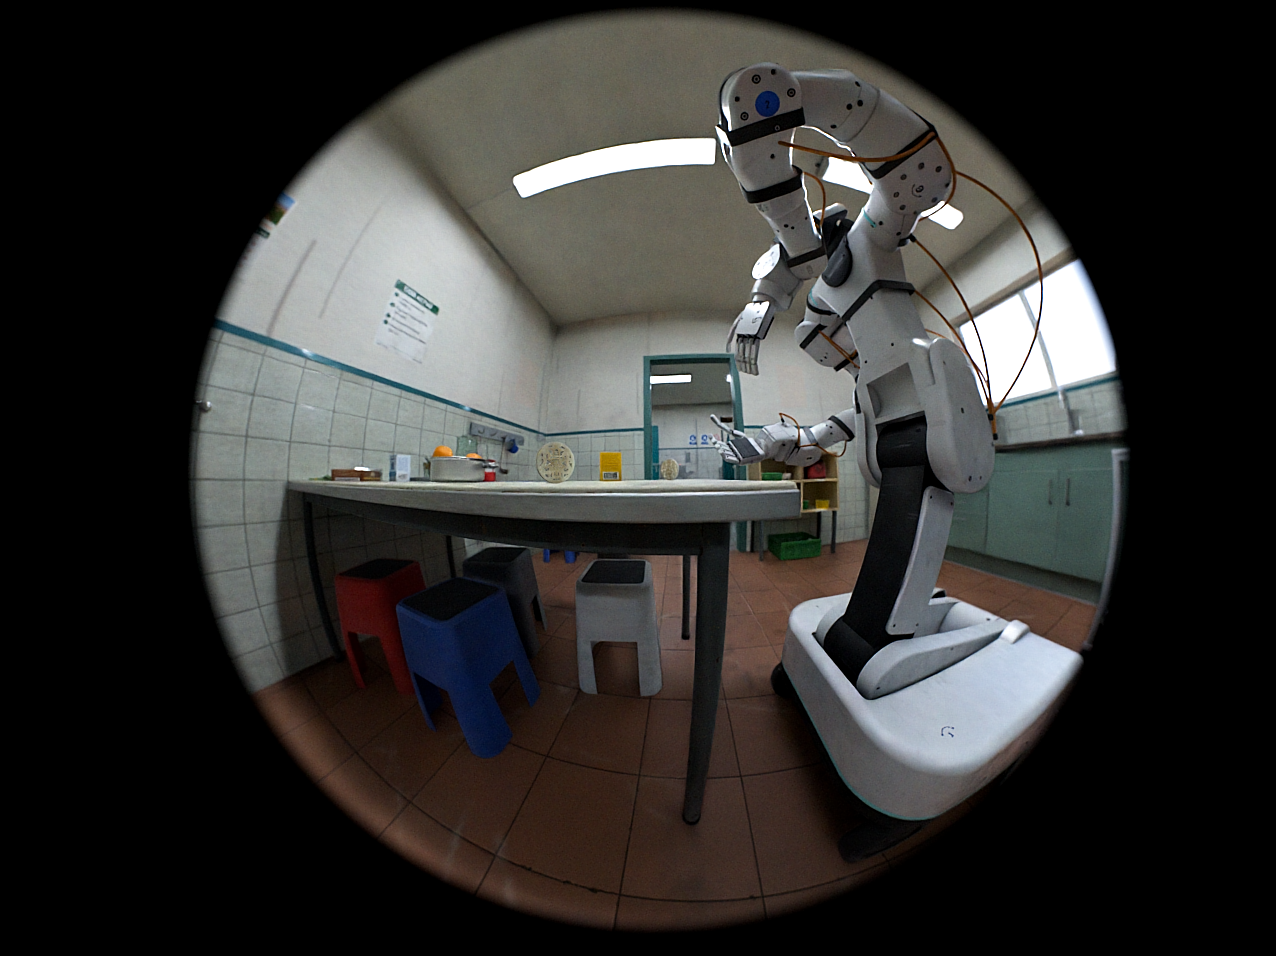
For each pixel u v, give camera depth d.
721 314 2.138
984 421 0.175
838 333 0.486
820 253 0.267
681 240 1.305
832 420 0.538
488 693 0.343
